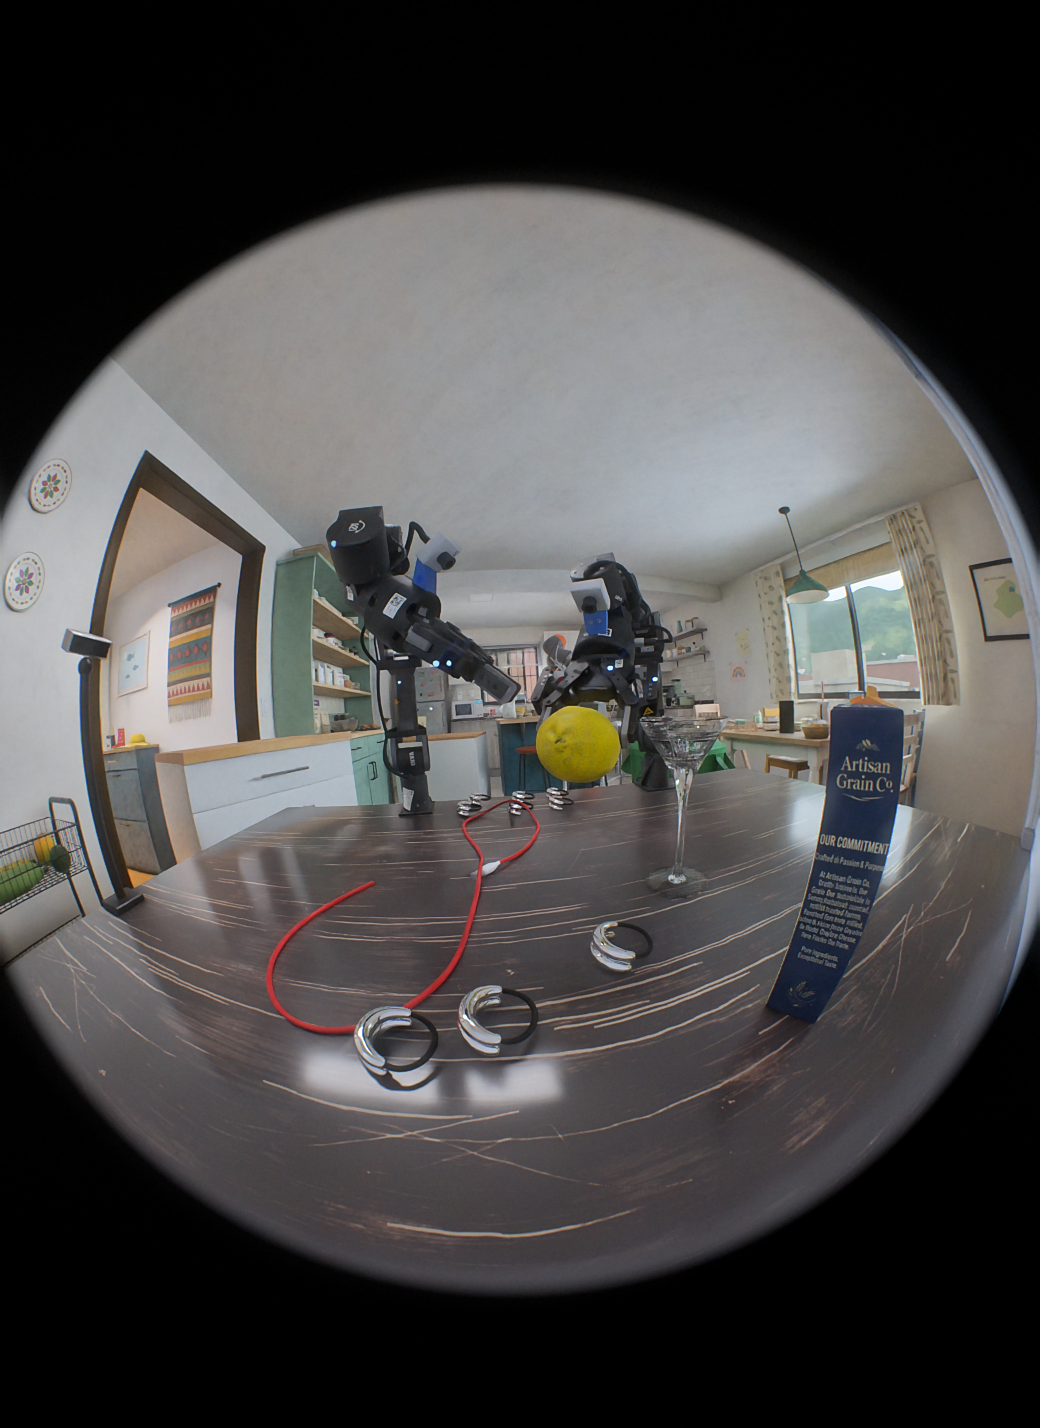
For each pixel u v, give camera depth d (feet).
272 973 0.648
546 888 1.214
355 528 0.811
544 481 5.310
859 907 0.318
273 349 1.193
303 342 1.305
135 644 4.617
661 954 0.745
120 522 1.314
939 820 0.734
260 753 3.134
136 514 2.427
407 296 1.100
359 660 8.512
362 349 1.764
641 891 1.100
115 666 4.543
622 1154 0.215
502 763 10.449
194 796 2.302
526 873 1.355
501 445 4.196
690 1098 0.295
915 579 2.805
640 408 3.117
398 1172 0.182
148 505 2.467
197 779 2.353
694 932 0.804
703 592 10.550
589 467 4.813
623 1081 0.380
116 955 0.388
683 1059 0.394
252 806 2.976
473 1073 0.434
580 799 2.461
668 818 1.831
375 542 0.833
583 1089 0.378
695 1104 0.278
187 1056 0.245
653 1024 0.511
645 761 2.554
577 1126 0.294
